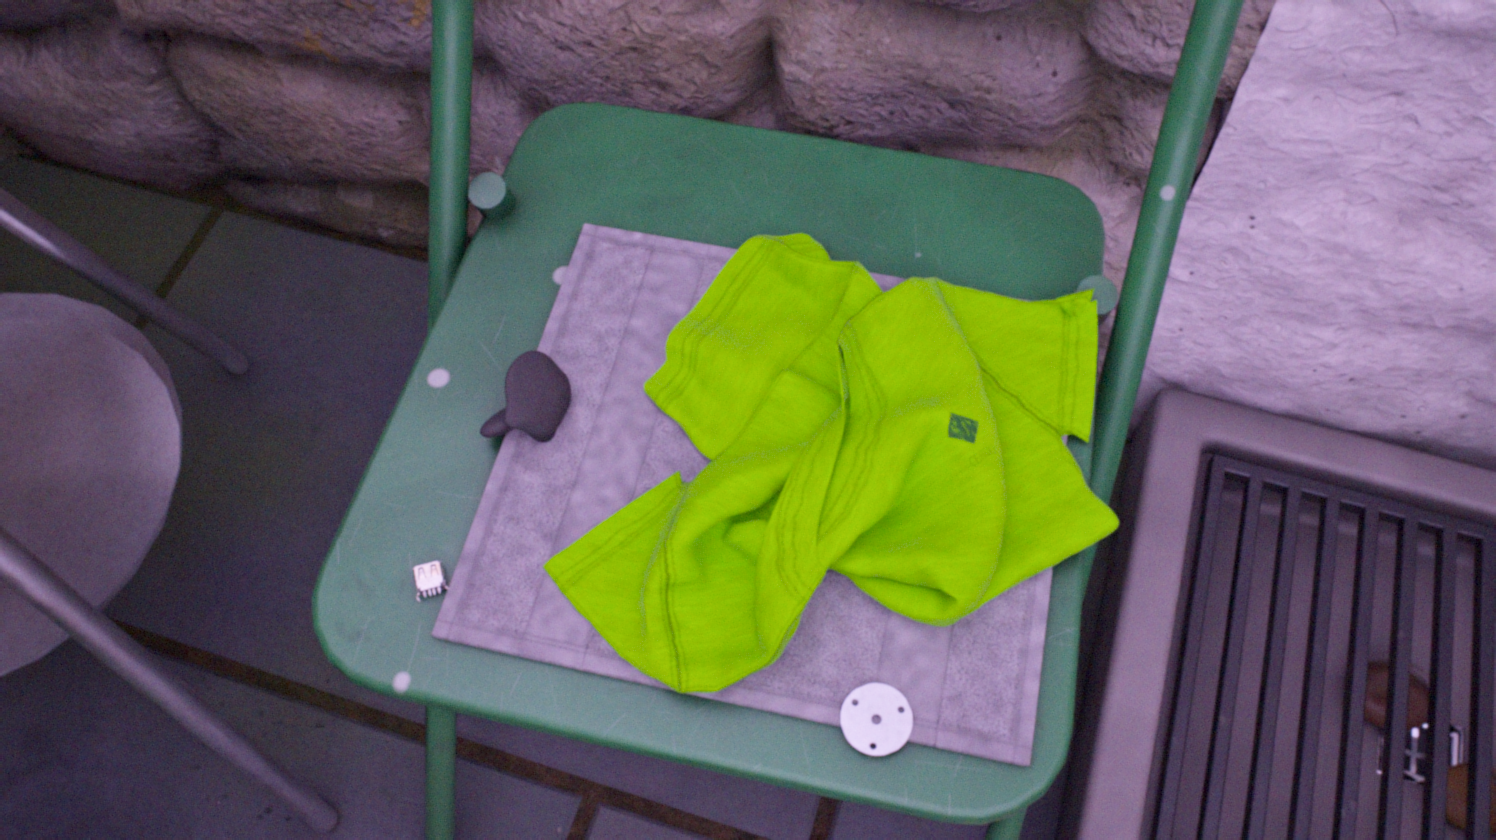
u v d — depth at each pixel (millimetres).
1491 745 898
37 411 878
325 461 1141
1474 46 717
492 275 678
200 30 1064
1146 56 797
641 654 556
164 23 1071
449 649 569
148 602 1071
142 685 777
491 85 1043
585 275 672
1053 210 697
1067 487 598
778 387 606
